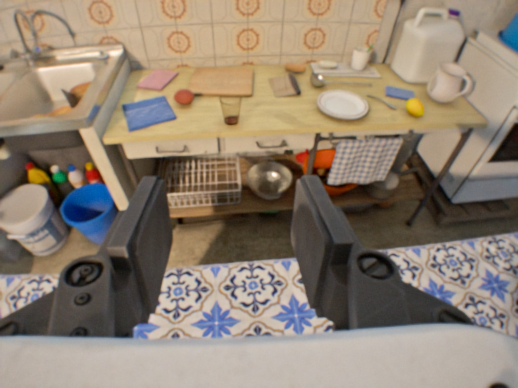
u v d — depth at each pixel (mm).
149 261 85
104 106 1021
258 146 1056
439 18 1160
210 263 1485
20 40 1152
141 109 1081
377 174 1275
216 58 1339
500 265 420
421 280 406
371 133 1121
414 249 441
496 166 1370
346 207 1639
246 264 422
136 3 1125
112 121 1039
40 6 1068
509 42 1142
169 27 1214
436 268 419
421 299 70
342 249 77
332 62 1294
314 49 1351
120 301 71
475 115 1118
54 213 1441
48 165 1693
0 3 1018
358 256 75
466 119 1095
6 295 375
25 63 1179
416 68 1217
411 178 1614
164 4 1142
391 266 73
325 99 1120
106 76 1059
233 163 1674
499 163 1355
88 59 1178
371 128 1054
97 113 973
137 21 1178
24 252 1491
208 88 1173
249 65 1350
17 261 1451
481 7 1242
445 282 403
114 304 70
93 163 1723
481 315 368
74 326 54
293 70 1288
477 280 404
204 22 1216
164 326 361
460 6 1239
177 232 1608
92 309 58
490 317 365
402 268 420
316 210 90
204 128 1015
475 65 1313
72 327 54
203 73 1261
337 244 76
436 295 390
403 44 1243
